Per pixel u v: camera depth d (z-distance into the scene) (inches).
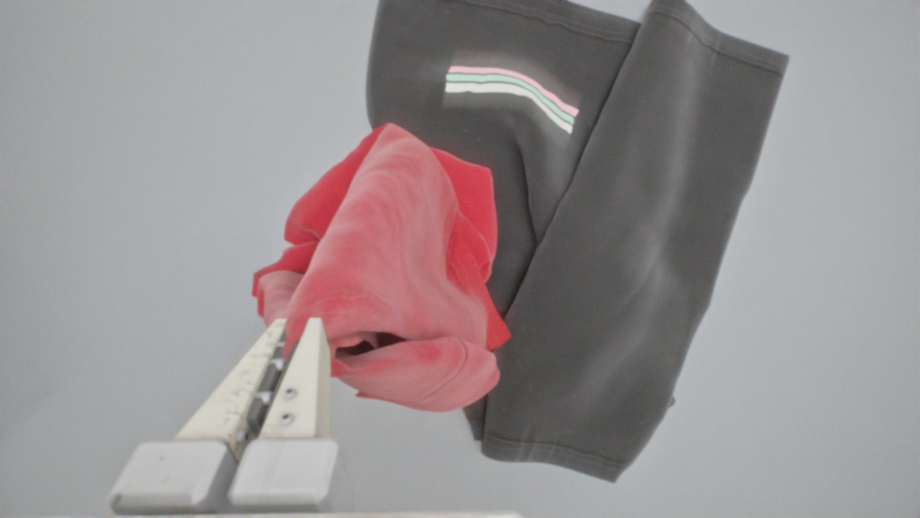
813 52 14.95
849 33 15.00
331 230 6.63
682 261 14.50
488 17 14.51
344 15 14.59
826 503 14.66
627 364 13.77
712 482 14.58
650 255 14.00
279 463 3.18
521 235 14.38
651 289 13.82
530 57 14.42
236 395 3.80
